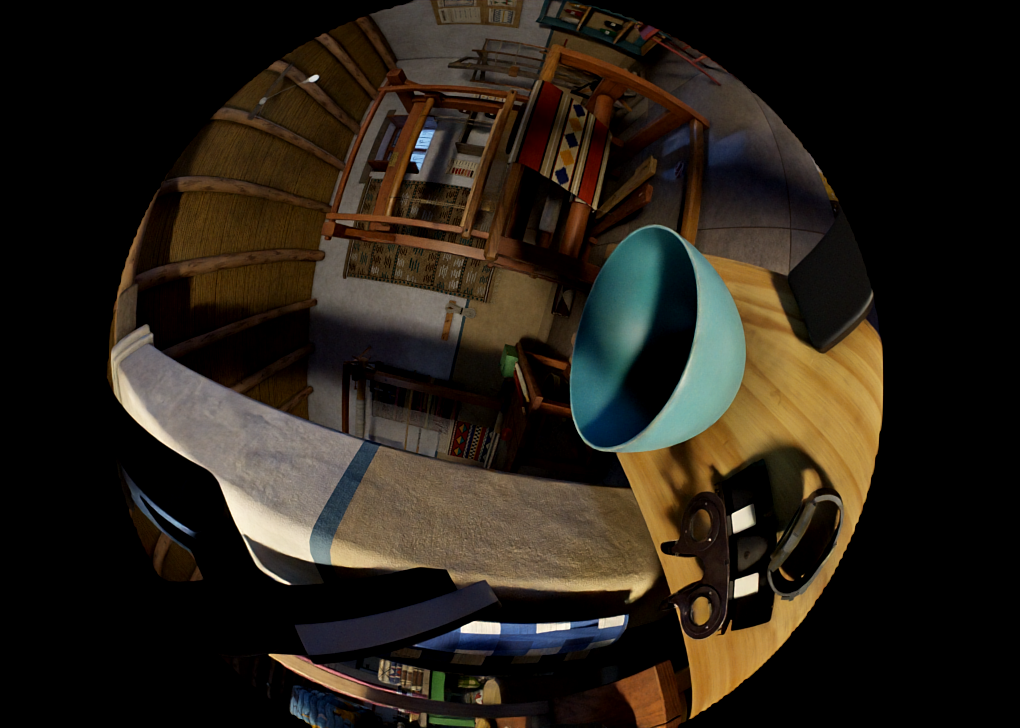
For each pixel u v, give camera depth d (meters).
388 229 1.343
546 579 0.334
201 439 0.309
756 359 0.162
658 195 1.160
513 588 0.317
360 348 3.121
